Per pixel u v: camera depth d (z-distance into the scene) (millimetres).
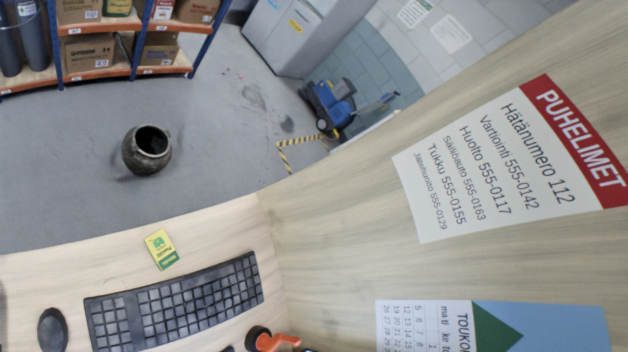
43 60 1307
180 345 354
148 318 357
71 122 1393
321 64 1591
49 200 1201
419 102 83
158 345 343
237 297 374
